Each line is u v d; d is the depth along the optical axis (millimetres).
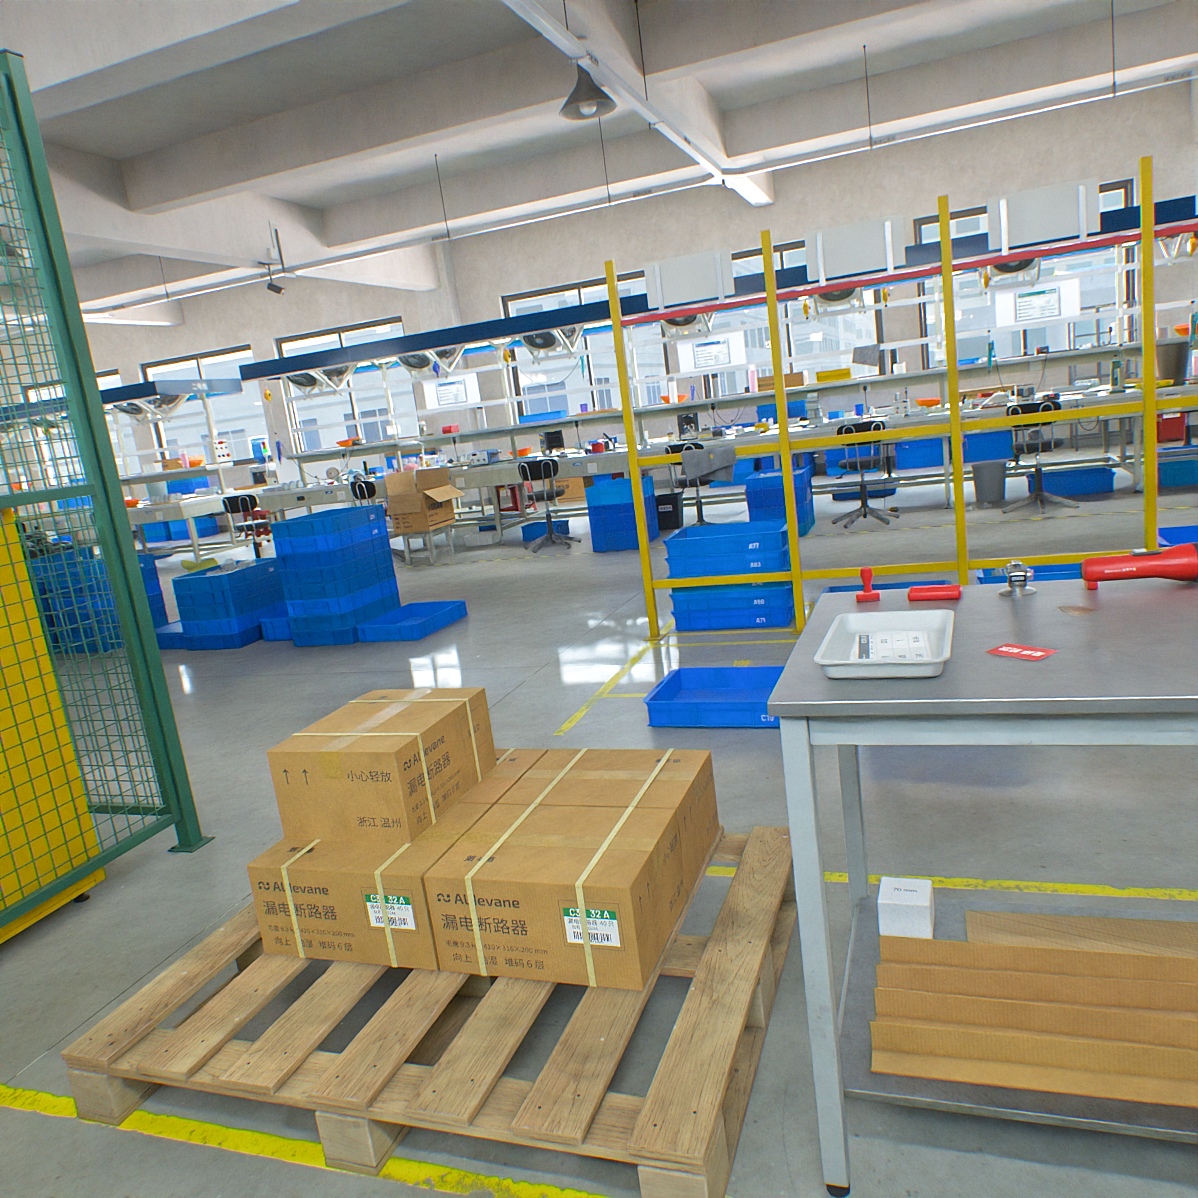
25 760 2464
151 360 14677
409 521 8313
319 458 10098
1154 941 1580
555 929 1703
